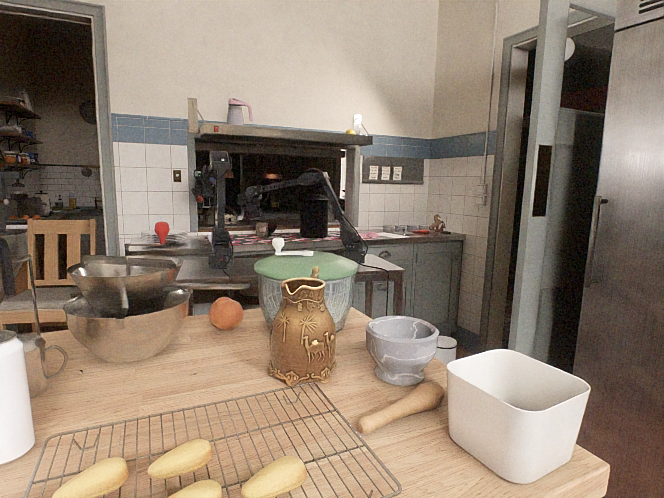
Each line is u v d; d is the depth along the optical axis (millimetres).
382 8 3008
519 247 1705
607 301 1436
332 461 527
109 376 740
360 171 3140
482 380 625
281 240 985
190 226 2654
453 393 554
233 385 720
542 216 1685
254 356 842
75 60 4687
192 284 815
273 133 2495
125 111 2393
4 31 3684
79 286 759
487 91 2808
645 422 1337
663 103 1245
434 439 577
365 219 3228
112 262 836
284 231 2947
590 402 1510
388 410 604
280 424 576
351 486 483
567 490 488
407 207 3388
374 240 2702
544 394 584
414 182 3363
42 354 672
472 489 481
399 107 3207
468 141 2994
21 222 3161
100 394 677
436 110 3310
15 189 3802
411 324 809
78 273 820
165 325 790
